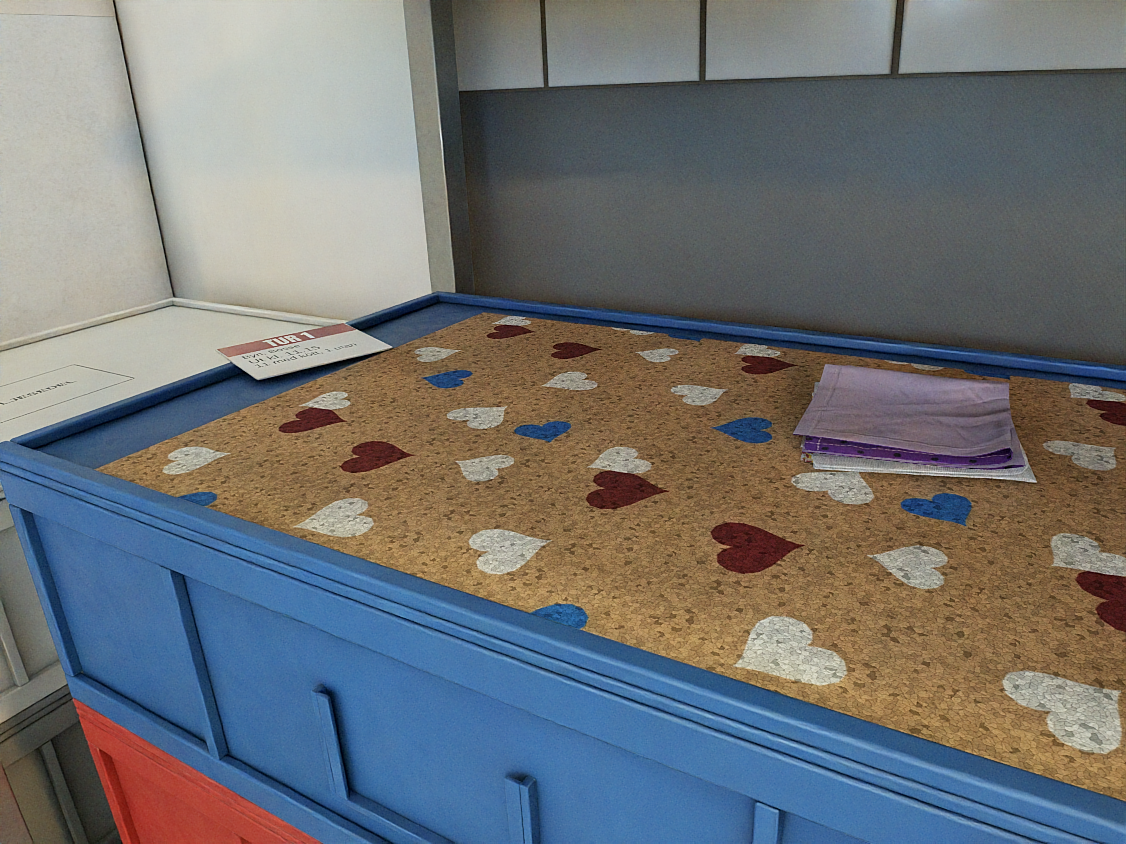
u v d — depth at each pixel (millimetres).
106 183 1048
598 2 706
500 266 856
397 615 321
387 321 710
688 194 726
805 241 688
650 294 779
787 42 640
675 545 344
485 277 871
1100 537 335
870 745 229
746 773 255
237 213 1036
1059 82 561
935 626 286
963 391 447
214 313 1038
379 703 358
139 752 502
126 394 760
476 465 425
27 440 470
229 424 493
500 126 800
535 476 410
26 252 979
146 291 1120
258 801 438
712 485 393
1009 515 355
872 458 393
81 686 512
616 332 641
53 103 977
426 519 374
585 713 283
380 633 328
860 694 256
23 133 954
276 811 431
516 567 333
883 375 469
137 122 1076
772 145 675
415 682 339
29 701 616
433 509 382
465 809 352
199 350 885
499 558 340
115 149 1051
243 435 476
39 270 995
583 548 345
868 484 388
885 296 670
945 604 298
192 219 1085
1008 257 615
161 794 524
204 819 502
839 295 689
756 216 702
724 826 277
